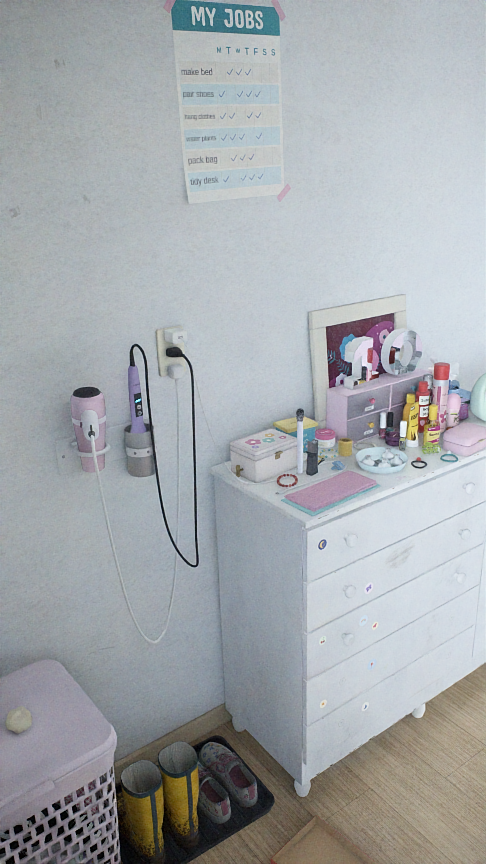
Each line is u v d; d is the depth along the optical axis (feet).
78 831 5.027
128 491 5.841
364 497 5.553
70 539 5.637
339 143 6.145
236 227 5.753
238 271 5.885
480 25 6.767
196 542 6.017
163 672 6.647
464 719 7.267
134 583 6.146
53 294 4.994
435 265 7.345
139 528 6.013
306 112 5.849
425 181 6.911
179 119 5.195
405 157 6.662
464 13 6.600
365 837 6.035
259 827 6.156
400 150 6.598
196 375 5.925
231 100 5.391
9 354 4.926
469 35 6.717
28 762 4.516
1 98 4.441
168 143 5.196
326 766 6.430
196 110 5.247
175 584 6.431
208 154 5.409
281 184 5.896
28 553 5.447
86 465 5.257
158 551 6.206
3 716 4.892
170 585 6.398
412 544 6.160
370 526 5.733
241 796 6.278
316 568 5.473
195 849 5.966
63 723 4.825
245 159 5.619
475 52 6.828
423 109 6.628
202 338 5.857
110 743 4.683
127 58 4.843
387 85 6.286
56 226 4.873
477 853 5.867
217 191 5.547
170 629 6.548
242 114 5.485
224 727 7.261
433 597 6.607
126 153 5.026
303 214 6.126
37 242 4.826
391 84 6.310
